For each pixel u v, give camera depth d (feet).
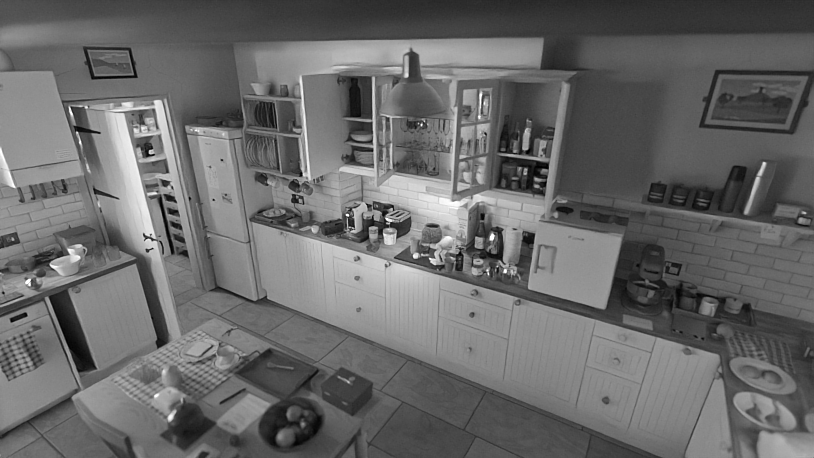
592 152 8.938
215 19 1.026
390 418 9.498
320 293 12.293
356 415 6.392
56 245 10.401
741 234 8.036
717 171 7.916
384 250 10.719
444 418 9.500
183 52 12.060
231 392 6.803
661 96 7.973
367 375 10.763
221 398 6.682
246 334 8.228
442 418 9.500
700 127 7.781
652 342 7.734
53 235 10.310
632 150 8.531
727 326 7.358
